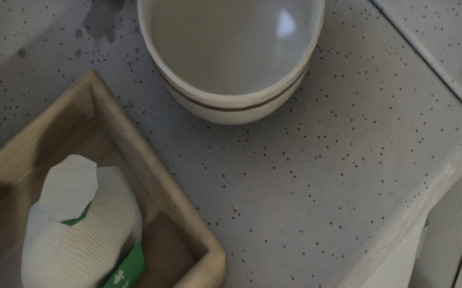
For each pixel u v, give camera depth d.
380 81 0.631
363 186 0.599
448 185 0.632
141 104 0.623
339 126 0.617
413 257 0.762
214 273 0.552
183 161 0.606
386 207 0.593
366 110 0.622
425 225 0.732
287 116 0.620
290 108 0.622
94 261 0.527
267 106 0.579
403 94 0.627
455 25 0.649
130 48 0.641
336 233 0.586
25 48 0.641
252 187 0.599
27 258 0.531
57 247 0.525
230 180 0.601
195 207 0.593
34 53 0.639
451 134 0.614
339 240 0.584
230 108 0.569
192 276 0.542
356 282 0.597
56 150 0.603
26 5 0.655
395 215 0.592
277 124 0.617
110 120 0.593
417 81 0.631
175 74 0.569
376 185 0.599
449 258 0.814
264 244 0.583
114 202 0.540
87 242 0.526
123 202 0.543
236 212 0.592
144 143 0.576
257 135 0.614
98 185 0.540
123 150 0.600
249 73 0.625
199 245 0.558
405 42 0.644
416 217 0.617
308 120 0.619
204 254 0.558
